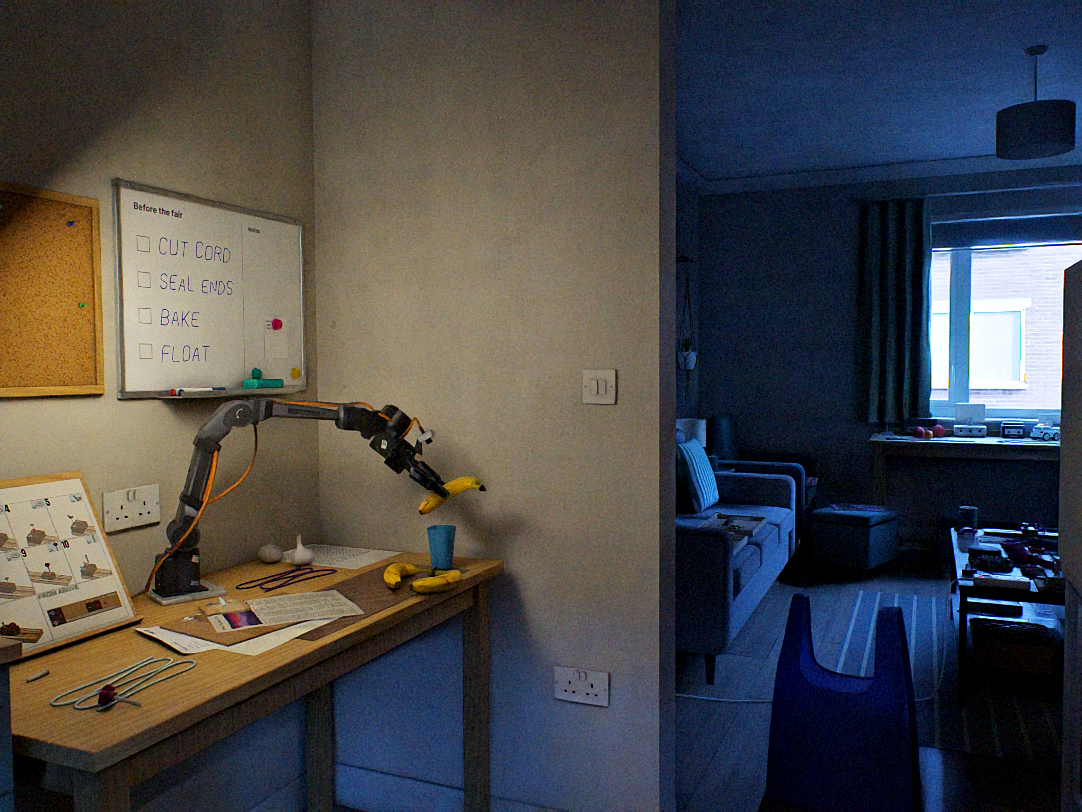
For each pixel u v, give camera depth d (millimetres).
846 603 4597
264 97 2287
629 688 2165
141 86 1930
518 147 2221
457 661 2357
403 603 1834
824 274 6274
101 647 1558
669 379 2185
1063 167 5661
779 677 2524
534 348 2227
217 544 2155
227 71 2166
